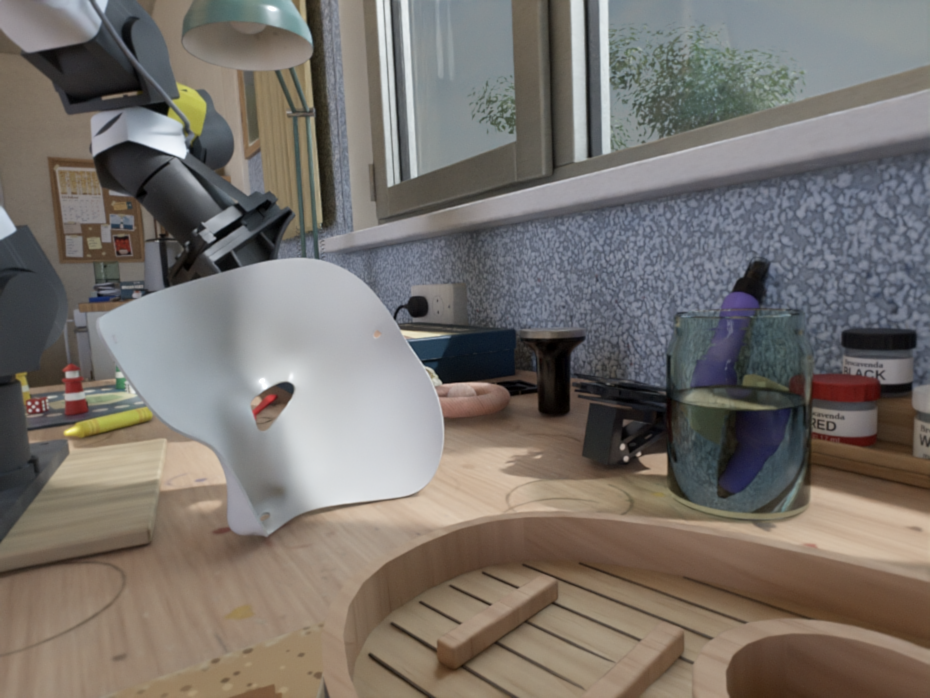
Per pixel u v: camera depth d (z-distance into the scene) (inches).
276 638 8.12
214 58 28.71
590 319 28.12
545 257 30.31
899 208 17.23
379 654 3.80
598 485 13.73
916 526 10.72
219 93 86.03
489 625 3.80
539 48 32.31
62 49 16.65
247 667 7.53
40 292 13.69
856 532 10.68
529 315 31.93
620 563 4.80
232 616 8.88
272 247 19.41
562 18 31.77
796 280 19.95
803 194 19.48
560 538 4.93
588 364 28.54
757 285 20.03
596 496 13.05
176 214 18.33
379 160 49.73
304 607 9.10
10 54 148.41
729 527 11.15
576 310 28.85
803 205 19.42
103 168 19.01
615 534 4.80
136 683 7.50
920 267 16.97
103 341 9.32
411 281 42.60
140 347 10.35
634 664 3.33
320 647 7.87
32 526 11.91
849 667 2.99
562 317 29.69
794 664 3.06
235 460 11.43
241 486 11.01
